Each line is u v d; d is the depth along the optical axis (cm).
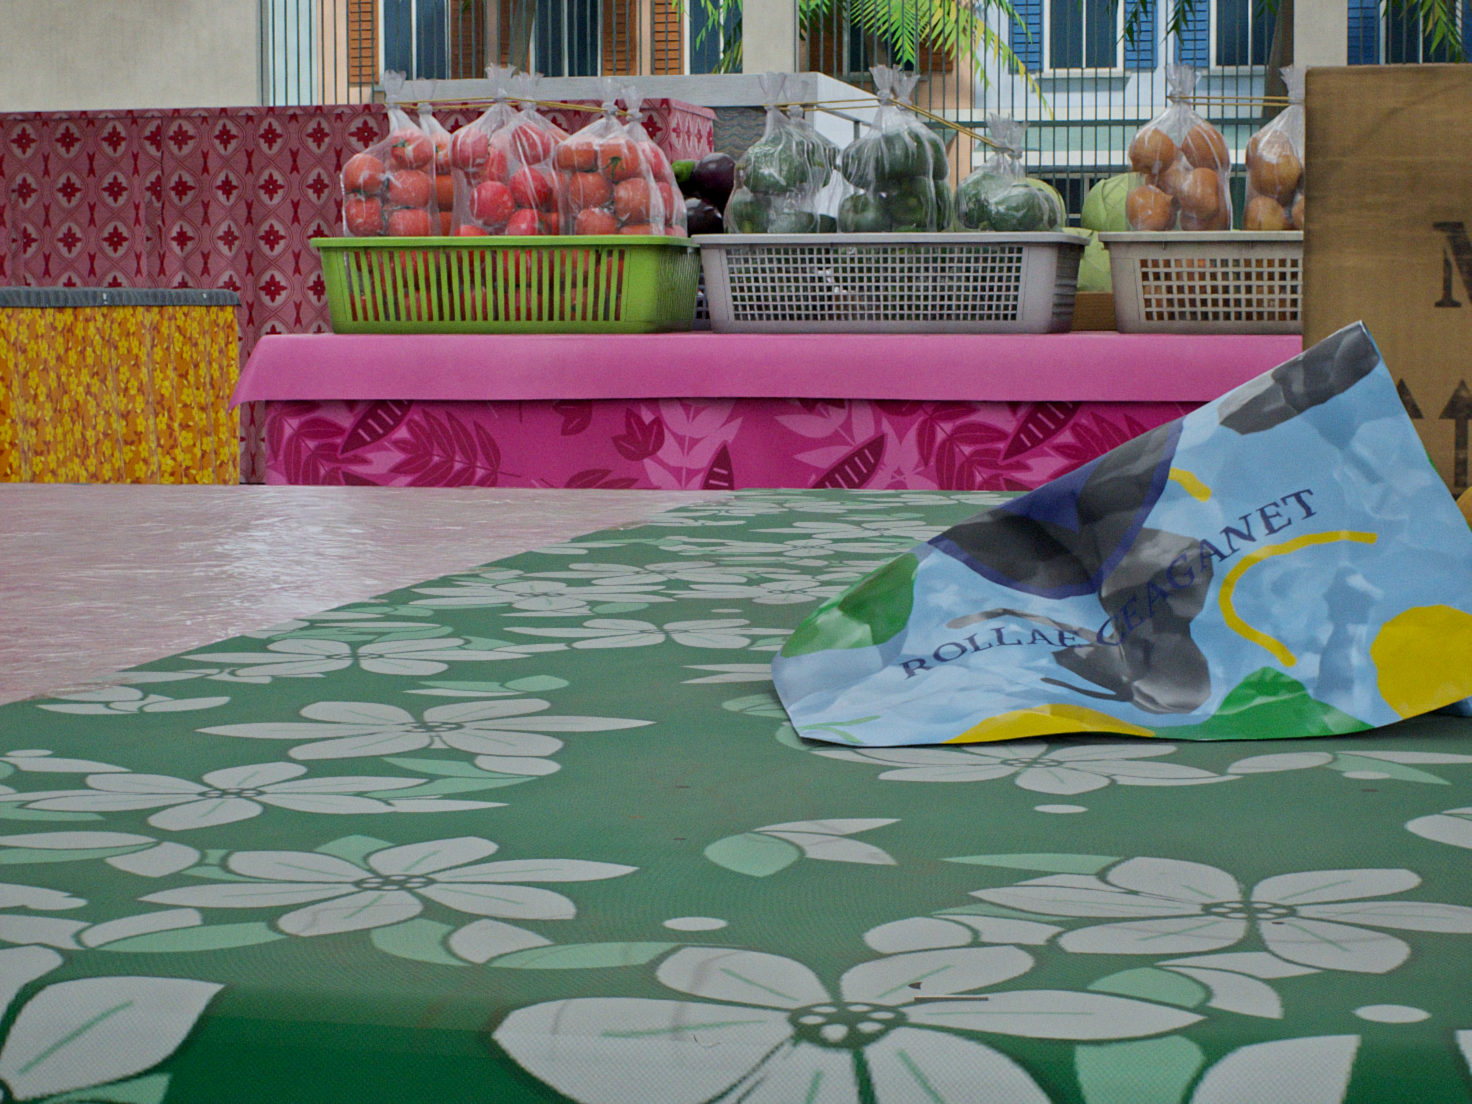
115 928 52.9
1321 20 2225.6
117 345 979.9
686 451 333.9
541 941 51.8
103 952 51.0
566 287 341.2
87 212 1456.9
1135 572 81.5
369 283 345.8
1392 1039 44.7
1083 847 60.3
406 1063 46.9
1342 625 77.0
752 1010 46.8
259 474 1447.2
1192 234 323.4
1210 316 325.8
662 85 1829.2
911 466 328.3
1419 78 129.6
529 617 105.6
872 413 328.9
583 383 334.6
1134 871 58.0
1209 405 82.8
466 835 62.0
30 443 915.2
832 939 52.0
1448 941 51.6
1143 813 64.7
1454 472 130.5
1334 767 71.1
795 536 142.2
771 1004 47.2
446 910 54.3
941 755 73.1
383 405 341.1
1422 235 130.0
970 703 76.9
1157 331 327.3
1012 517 84.9
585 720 79.5
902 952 50.8
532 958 50.5
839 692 80.6
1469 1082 43.5
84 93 2444.0
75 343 947.0
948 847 60.4
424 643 97.6
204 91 2421.2
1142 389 321.3
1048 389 323.4
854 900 55.3
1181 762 71.9
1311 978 48.8
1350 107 130.6
